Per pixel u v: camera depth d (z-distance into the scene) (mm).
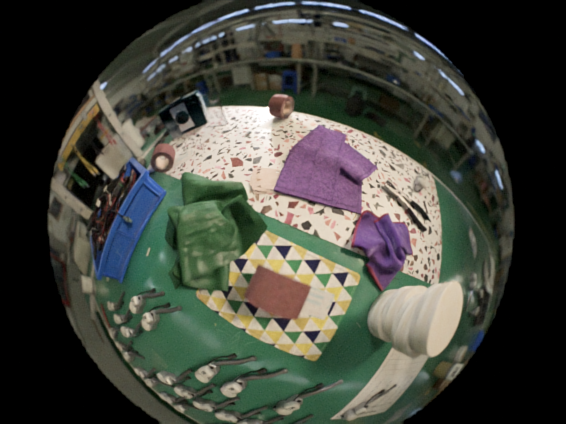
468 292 141
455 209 266
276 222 278
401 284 215
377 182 304
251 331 202
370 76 1133
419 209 263
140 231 272
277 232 271
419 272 216
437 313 67
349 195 287
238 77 1994
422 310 91
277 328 204
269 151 350
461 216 253
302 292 163
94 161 282
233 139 382
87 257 228
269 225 277
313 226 270
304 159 318
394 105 1828
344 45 939
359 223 265
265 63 3529
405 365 126
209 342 193
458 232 234
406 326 104
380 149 352
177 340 187
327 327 199
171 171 355
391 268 202
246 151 355
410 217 266
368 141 365
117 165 362
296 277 236
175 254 261
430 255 226
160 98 3567
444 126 911
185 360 168
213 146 377
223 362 166
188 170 347
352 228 265
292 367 174
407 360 131
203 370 141
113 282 223
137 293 221
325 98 2034
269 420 91
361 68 1174
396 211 274
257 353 188
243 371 170
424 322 77
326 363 172
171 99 2928
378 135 1577
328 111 1797
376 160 333
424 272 214
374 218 267
